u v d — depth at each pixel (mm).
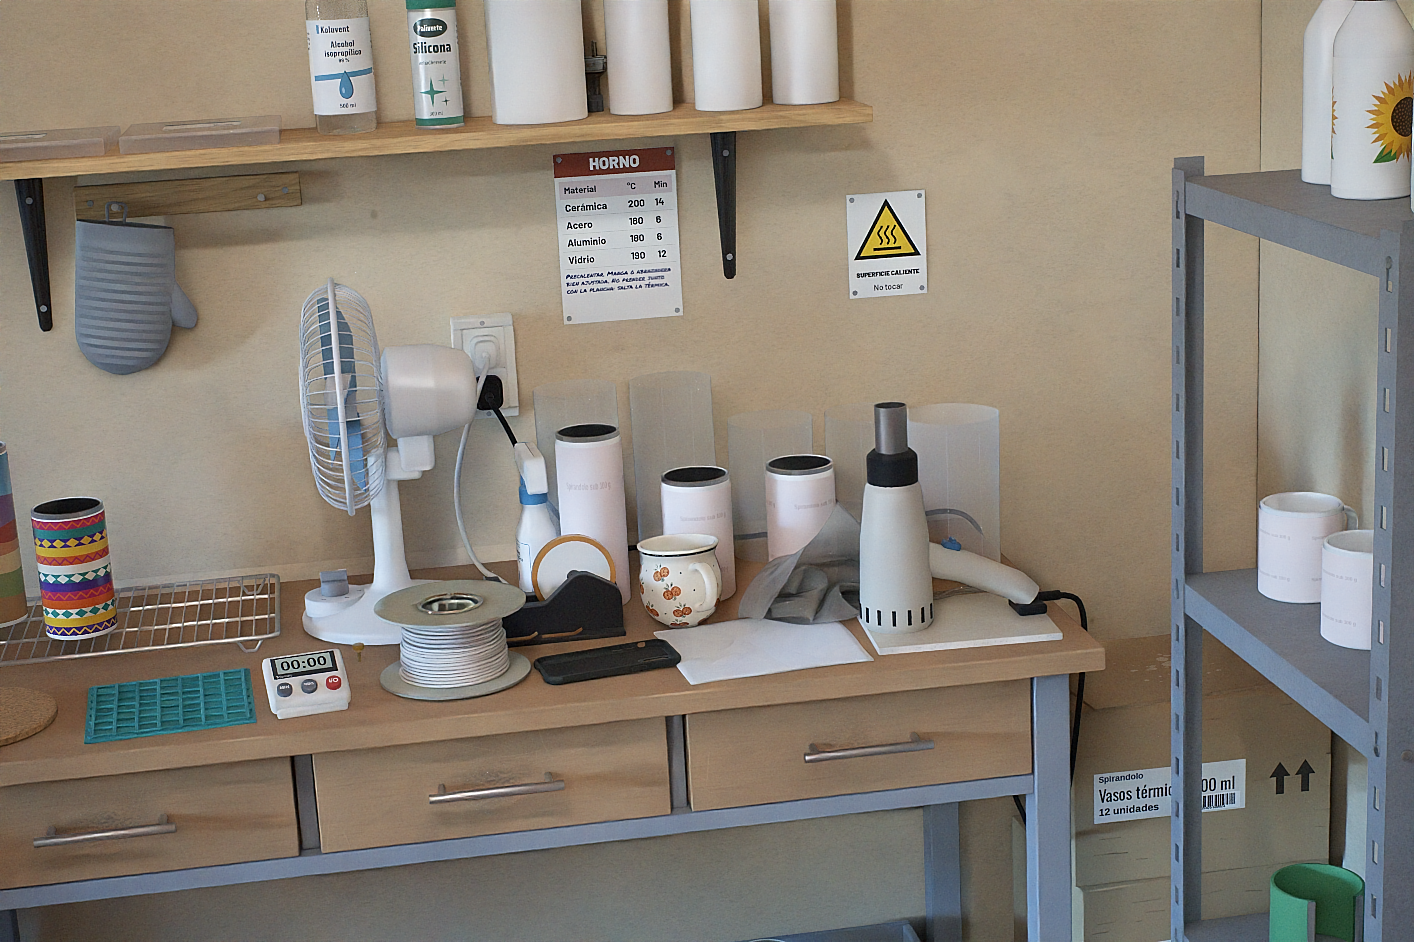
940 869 2937
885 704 2370
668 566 2453
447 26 2508
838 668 2342
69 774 2207
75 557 2470
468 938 2913
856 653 2376
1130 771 2698
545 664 2395
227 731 2249
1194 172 2265
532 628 2479
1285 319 2813
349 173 2659
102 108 2595
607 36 2573
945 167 2779
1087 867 2719
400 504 2763
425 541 2780
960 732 2392
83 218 2604
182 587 2742
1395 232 1790
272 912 2859
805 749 2367
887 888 2996
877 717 2372
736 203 2746
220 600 2626
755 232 2758
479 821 2324
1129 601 2958
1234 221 2120
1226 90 2816
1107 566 2941
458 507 2742
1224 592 2299
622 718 2290
